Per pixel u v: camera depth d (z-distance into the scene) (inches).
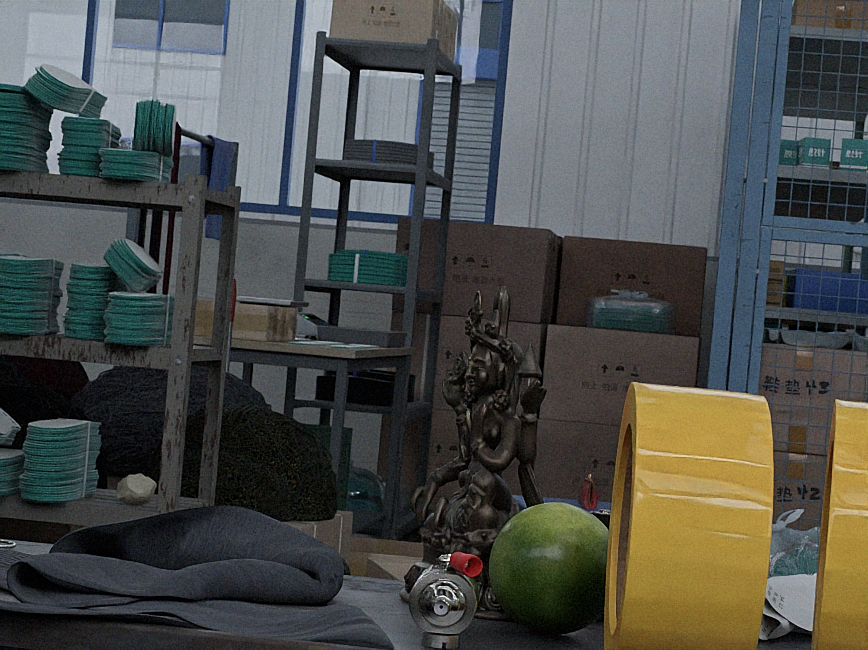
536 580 35.33
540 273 319.85
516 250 320.35
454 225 321.51
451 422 321.73
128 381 207.12
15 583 34.61
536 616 35.58
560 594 35.31
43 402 186.73
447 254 321.66
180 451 161.34
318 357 239.23
